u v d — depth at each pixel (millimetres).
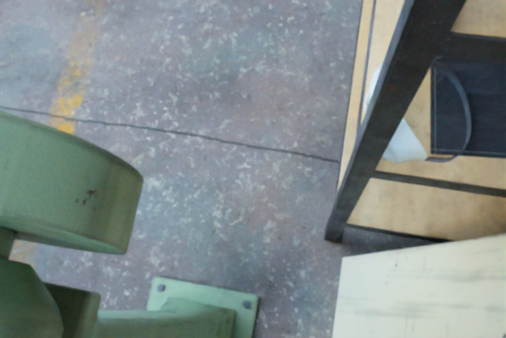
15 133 311
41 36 1744
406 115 821
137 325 697
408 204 1229
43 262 1522
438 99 823
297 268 1454
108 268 1501
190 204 1534
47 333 362
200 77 1649
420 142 806
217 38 1684
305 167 1536
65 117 1650
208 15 1711
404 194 1237
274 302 1434
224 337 1334
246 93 1620
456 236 1199
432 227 1209
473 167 788
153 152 1590
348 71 1611
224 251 1486
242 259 1475
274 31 1673
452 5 375
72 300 453
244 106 1608
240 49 1665
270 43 1662
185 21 1712
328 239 1452
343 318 1354
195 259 1486
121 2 1754
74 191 333
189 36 1695
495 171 783
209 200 1532
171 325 825
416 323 1027
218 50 1671
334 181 1516
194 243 1500
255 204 1517
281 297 1436
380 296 1192
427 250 1049
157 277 1460
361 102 835
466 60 837
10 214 304
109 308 1468
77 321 448
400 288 1115
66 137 330
